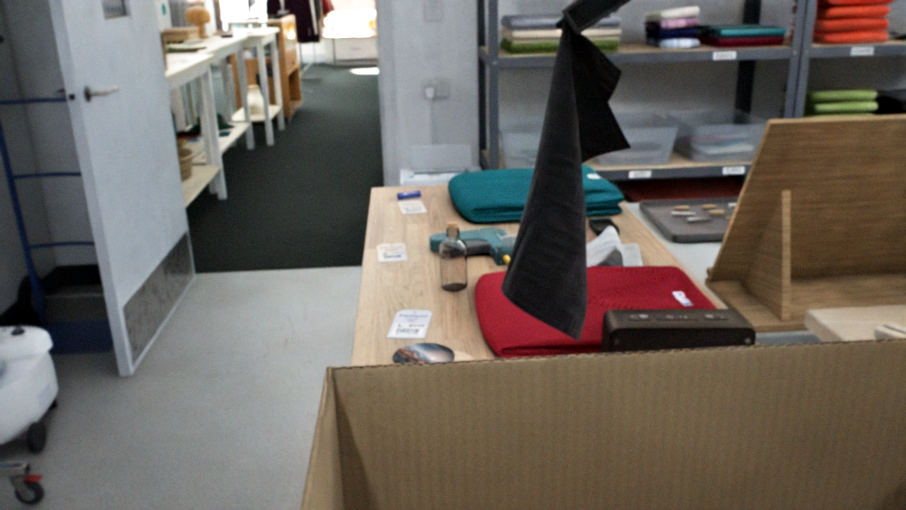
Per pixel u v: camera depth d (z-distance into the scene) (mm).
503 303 1056
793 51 3037
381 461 540
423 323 1052
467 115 3544
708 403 540
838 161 1109
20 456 2374
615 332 835
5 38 3281
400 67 3455
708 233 1506
